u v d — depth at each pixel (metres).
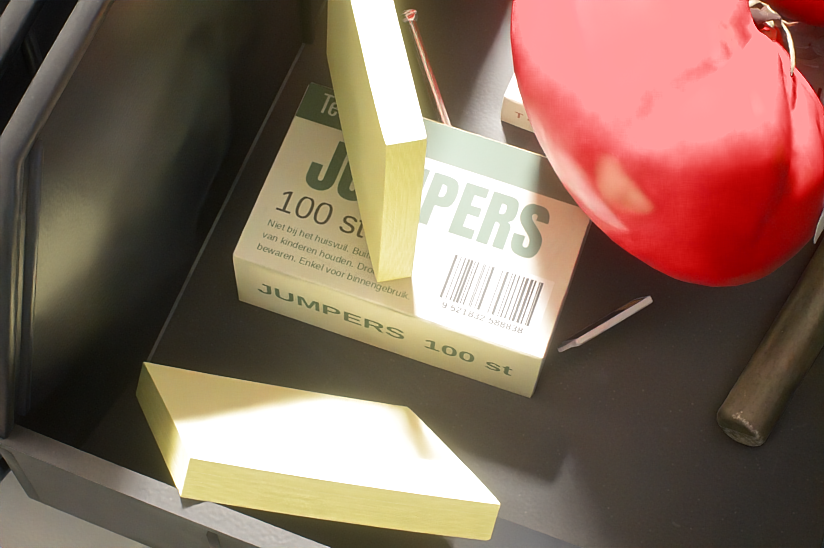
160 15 0.364
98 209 0.370
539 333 0.433
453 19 0.512
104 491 0.367
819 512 0.445
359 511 0.368
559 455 0.450
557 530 0.441
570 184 0.405
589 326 0.465
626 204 0.390
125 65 0.353
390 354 0.461
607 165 0.386
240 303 0.467
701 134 0.378
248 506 0.360
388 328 0.447
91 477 0.358
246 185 0.483
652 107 0.379
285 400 0.422
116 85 0.352
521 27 0.405
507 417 0.454
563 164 0.402
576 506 0.444
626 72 0.380
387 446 0.403
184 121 0.412
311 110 0.460
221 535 0.356
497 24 0.512
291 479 0.361
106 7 0.328
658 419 0.456
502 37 0.510
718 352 0.465
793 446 0.454
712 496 0.446
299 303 0.453
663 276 0.475
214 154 0.452
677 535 0.441
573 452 0.451
